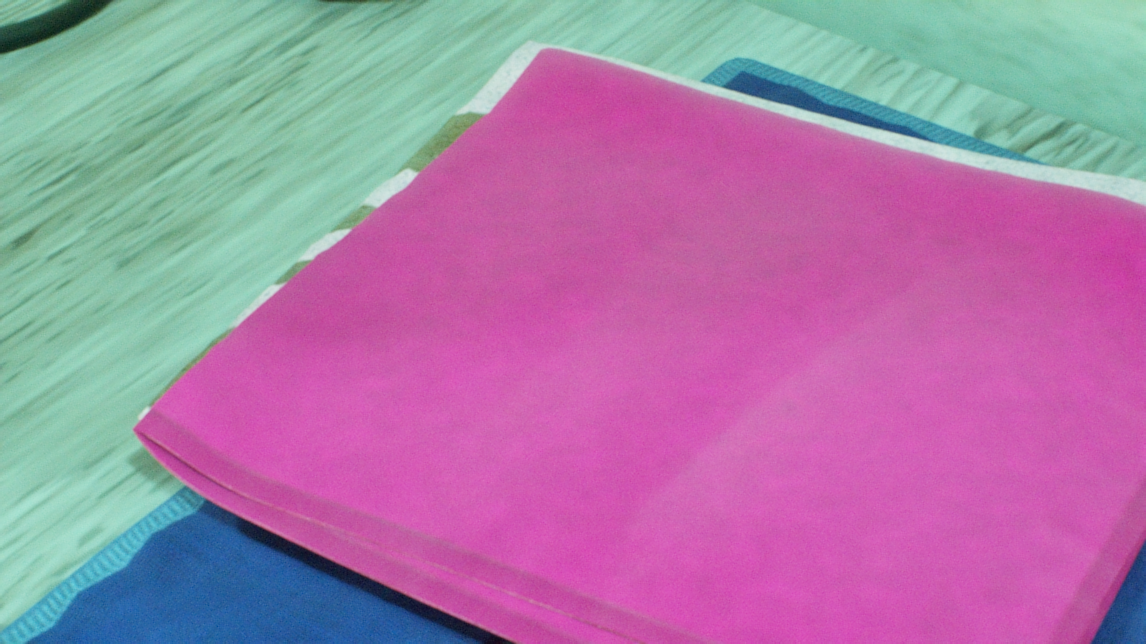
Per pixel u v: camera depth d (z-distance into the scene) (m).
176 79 0.535
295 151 0.514
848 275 0.455
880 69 0.533
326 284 0.449
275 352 0.434
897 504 0.408
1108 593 0.405
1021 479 0.415
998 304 0.447
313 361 0.436
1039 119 0.517
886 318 0.445
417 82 0.532
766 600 0.393
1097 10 0.520
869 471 0.414
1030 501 0.413
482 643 0.405
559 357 0.439
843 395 0.429
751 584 0.395
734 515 0.407
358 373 0.436
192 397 0.423
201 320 0.472
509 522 0.407
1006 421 0.424
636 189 0.476
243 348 0.432
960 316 0.445
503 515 0.409
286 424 0.425
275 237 0.492
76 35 0.549
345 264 0.454
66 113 0.526
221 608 0.412
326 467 0.418
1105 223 0.459
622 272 0.457
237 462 0.418
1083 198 0.465
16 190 0.505
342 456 0.420
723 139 0.486
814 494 0.410
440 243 0.463
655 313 0.447
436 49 0.542
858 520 0.405
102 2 0.555
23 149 0.516
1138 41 0.518
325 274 0.450
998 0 0.534
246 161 0.512
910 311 0.446
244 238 0.492
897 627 0.389
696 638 0.389
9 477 0.440
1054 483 0.417
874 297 0.450
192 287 0.480
